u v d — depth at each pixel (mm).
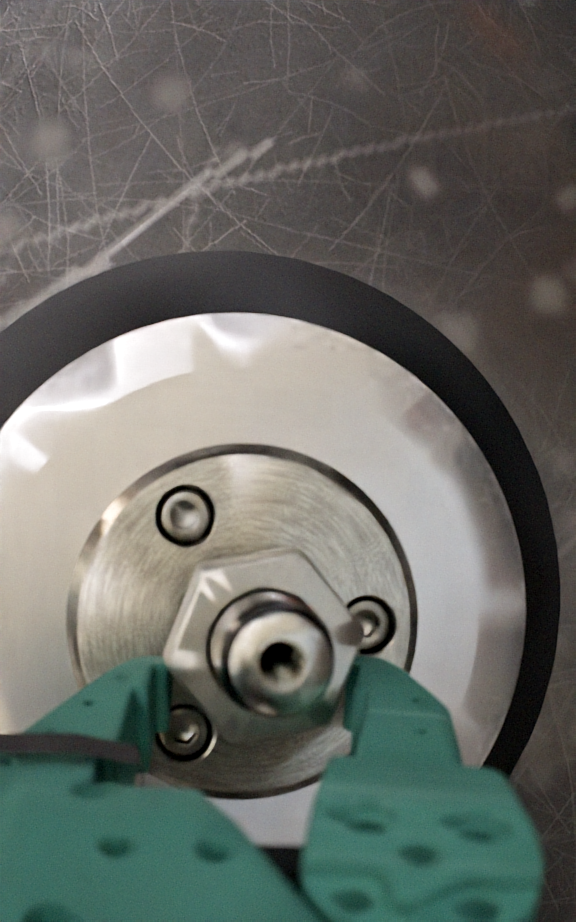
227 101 207
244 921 74
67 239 201
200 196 205
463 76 215
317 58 210
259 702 134
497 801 92
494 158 216
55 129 201
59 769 120
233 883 78
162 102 204
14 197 199
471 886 81
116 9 203
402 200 212
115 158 203
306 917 75
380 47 212
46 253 200
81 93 202
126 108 203
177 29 205
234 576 148
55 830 84
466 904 80
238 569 148
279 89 208
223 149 206
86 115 202
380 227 211
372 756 127
